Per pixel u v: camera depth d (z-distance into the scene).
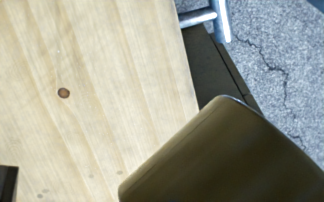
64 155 0.205
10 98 0.188
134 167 0.212
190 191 0.061
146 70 0.187
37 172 0.208
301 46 1.211
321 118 1.340
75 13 0.172
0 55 0.178
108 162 0.209
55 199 0.218
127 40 0.179
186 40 1.075
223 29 0.274
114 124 0.199
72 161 0.207
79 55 0.181
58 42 0.177
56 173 0.210
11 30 0.173
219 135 0.064
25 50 0.177
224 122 0.066
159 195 0.063
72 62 0.182
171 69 0.188
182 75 0.190
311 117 1.334
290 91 1.281
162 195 0.063
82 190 0.216
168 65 0.187
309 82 1.272
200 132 0.068
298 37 1.197
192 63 0.961
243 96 0.802
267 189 0.057
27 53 0.178
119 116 0.197
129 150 0.207
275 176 0.057
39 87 0.186
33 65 0.181
